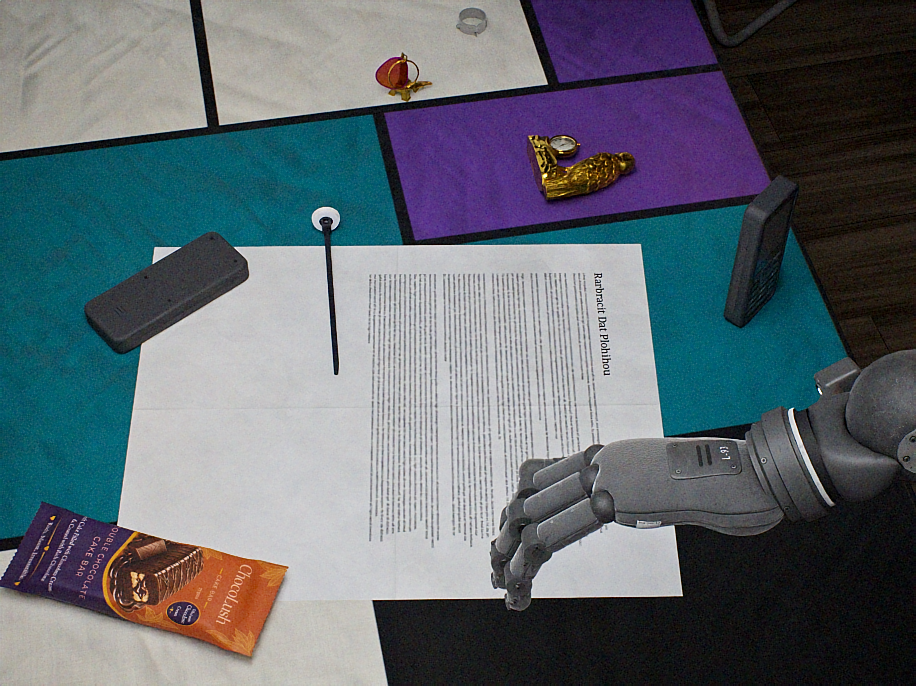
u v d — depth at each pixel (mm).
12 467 1290
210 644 1193
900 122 2706
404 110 1555
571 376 1354
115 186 1487
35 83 1573
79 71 1584
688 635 1202
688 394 1343
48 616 1206
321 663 1185
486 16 1643
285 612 1211
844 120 2708
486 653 1191
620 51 1612
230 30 1625
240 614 1186
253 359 1361
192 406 1330
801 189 2605
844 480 896
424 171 1503
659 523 919
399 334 1380
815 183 2614
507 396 1340
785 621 1211
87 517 1233
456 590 1224
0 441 1306
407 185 1492
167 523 1258
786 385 1350
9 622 1203
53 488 1278
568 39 1622
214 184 1490
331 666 1183
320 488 1280
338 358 1359
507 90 1574
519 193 1487
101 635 1197
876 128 2696
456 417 1326
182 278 1392
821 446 903
